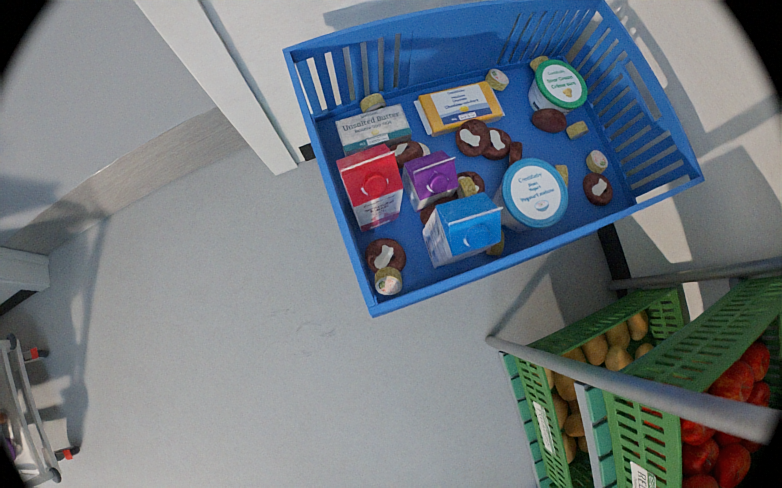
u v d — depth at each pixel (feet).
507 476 3.157
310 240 3.394
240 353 3.281
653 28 1.655
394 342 3.302
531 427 2.711
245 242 3.390
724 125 1.446
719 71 1.296
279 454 3.178
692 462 1.233
